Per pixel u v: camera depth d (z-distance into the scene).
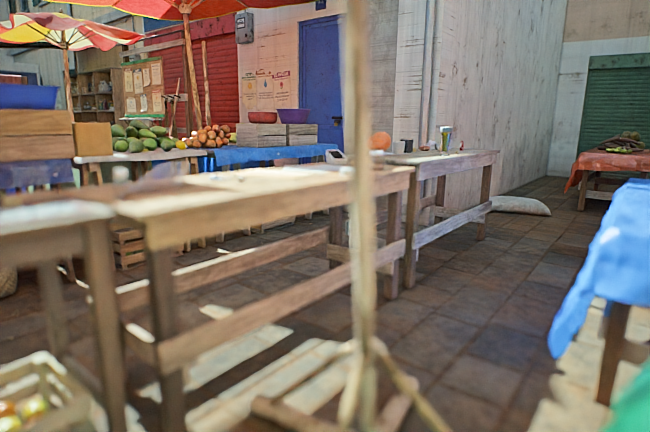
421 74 3.761
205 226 1.199
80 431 1.075
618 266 1.245
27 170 2.130
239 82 5.319
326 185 1.600
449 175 4.204
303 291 1.613
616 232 1.272
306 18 4.472
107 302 1.023
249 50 5.106
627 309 1.341
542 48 6.570
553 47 7.210
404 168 2.144
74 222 0.918
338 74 4.405
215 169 4.240
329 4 4.255
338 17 4.249
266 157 3.451
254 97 5.186
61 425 1.032
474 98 4.445
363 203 0.903
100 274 0.999
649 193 2.023
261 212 1.369
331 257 2.494
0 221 0.837
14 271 2.267
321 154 4.041
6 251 0.846
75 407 1.056
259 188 1.428
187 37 3.855
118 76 6.867
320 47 4.493
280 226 3.854
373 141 2.581
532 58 6.156
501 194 5.883
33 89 2.151
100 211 0.983
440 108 3.785
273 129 3.568
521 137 6.312
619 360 1.379
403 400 1.367
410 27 3.749
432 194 3.935
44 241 0.901
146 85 4.971
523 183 6.876
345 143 4.428
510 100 5.545
